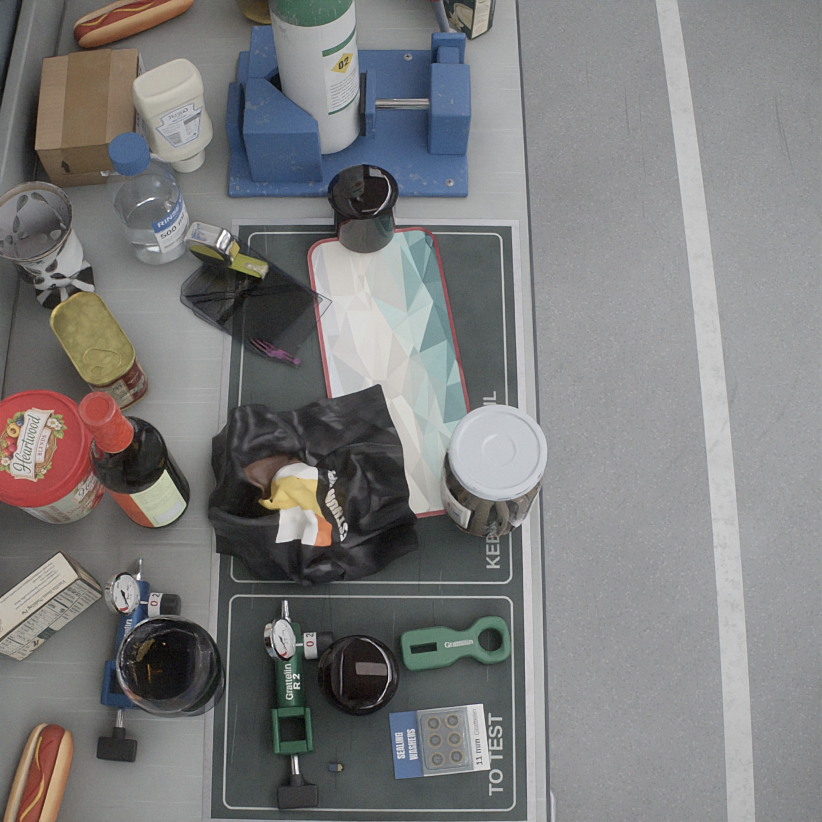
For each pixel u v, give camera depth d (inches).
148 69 49.10
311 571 41.28
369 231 44.45
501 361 45.01
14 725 40.87
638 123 89.49
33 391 39.79
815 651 77.33
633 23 92.52
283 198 47.11
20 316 45.57
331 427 43.88
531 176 87.90
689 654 77.29
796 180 88.16
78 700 41.17
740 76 91.07
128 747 40.05
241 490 41.88
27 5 46.02
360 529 42.22
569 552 79.31
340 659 38.64
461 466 37.33
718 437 81.76
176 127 44.22
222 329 45.38
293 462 42.16
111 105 44.88
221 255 44.64
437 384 44.60
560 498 80.42
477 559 42.74
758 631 77.74
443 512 43.13
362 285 45.81
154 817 39.99
